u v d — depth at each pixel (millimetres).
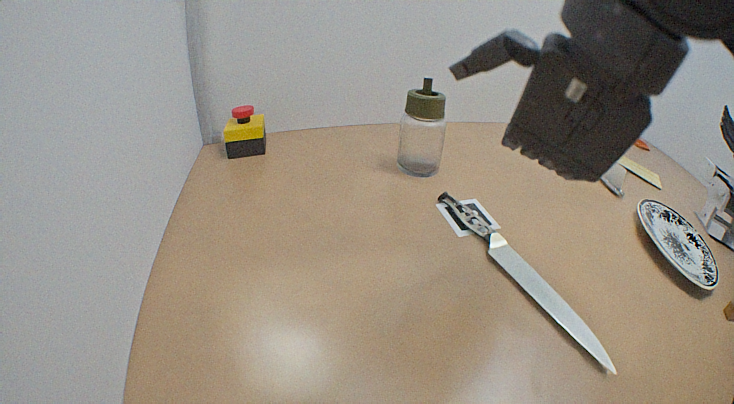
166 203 334
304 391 180
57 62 110
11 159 77
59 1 88
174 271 267
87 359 119
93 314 145
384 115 609
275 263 288
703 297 168
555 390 158
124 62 214
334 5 456
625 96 89
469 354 202
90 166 169
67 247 131
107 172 197
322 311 242
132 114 244
